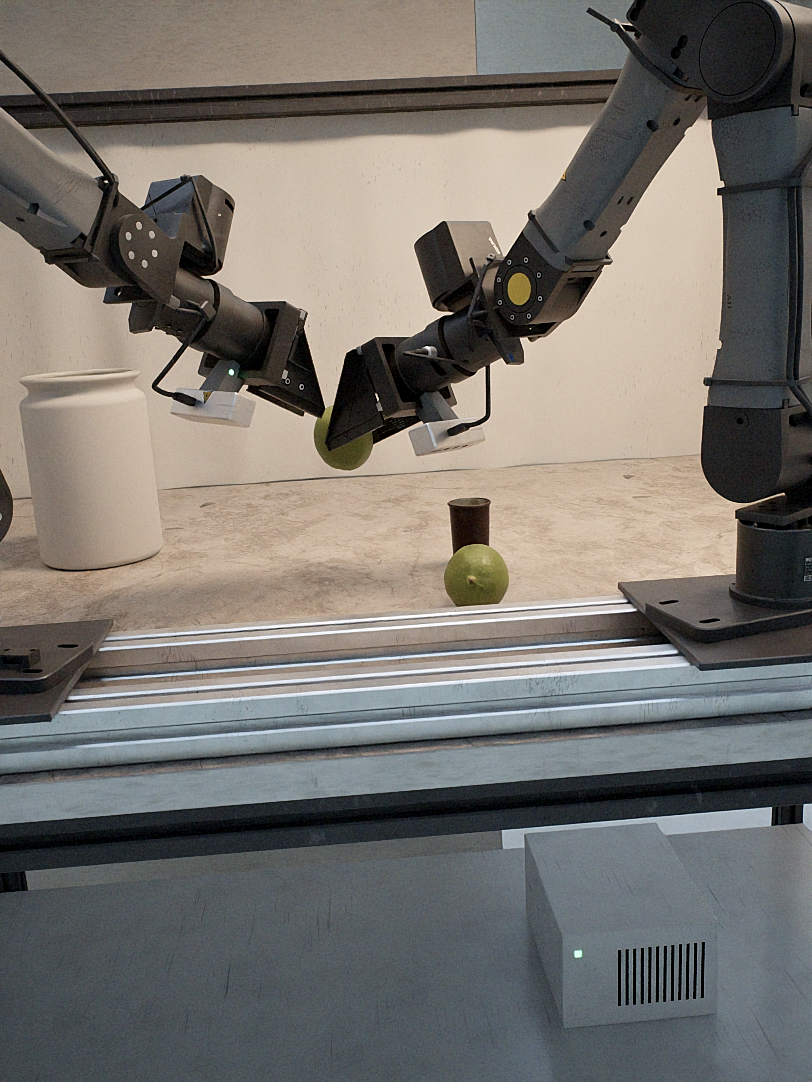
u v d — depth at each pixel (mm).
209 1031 1344
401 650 773
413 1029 1327
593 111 1529
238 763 641
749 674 662
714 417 715
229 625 786
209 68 1720
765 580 707
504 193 1547
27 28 1678
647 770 661
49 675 656
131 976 1463
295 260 1555
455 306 912
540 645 774
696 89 700
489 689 651
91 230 740
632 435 1649
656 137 724
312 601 974
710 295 1605
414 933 1526
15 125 683
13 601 1029
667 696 667
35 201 704
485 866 1692
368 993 1400
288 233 1544
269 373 876
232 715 643
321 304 1573
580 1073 1238
